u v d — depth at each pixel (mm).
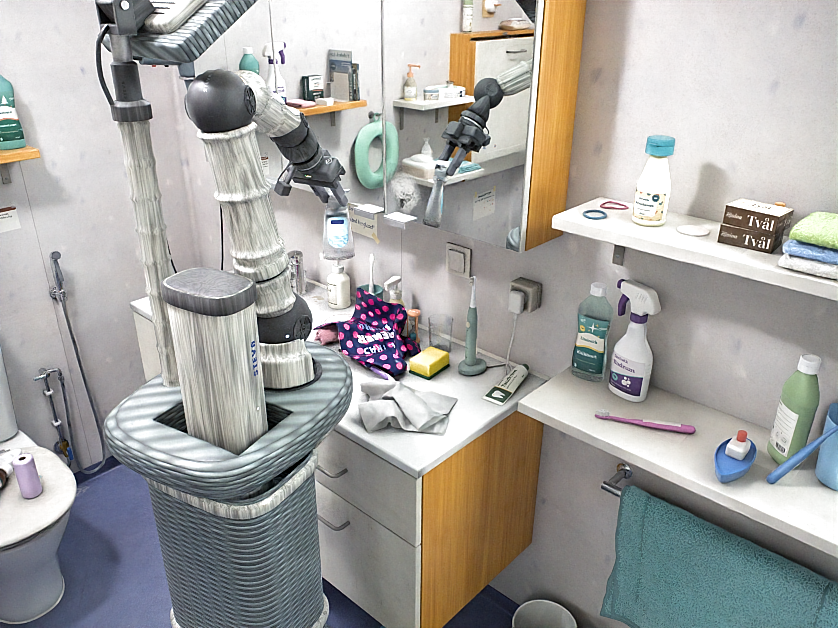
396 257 1989
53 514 1894
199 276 1085
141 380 2754
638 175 1417
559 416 1435
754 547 1413
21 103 2151
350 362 1817
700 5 1238
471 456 1572
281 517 1149
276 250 1134
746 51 1211
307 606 1290
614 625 1863
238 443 1129
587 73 1423
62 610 2149
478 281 1805
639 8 1311
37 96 2178
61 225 2349
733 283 1355
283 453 1111
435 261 1888
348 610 2155
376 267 2063
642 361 1441
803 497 1213
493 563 1828
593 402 1484
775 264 1133
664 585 1554
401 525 1524
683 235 1262
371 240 2040
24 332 2363
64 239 2370
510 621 2122
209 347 1057
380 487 1533
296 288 2189
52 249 2350
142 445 1101
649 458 1310
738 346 1388
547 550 1947
